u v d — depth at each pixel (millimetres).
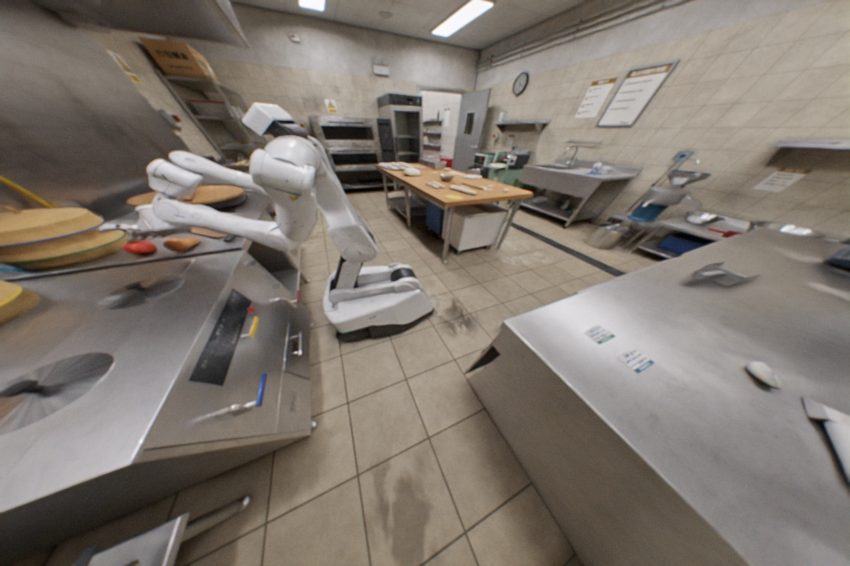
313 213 508
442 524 647
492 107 3740
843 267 695
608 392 338
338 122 2968
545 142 3108
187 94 2355
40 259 629
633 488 303
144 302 539
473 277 1764
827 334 450
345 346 1173
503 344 508
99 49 1424
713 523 225
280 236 547
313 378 1018
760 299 545
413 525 644
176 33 1522
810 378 366
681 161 1998
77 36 1301
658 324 464
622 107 2226
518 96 3229
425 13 2488
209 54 2569
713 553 233
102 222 726
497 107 3645
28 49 1018
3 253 589
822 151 1423
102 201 1075
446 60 3466
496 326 1319
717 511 232
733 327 461
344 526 640
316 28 2719
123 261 703
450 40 3194
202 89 2519
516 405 565
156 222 547
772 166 1601
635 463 282
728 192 1822
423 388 990
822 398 337
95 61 1357
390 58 3197
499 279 1748
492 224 1859
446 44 3312
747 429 299
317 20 2673
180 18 1484
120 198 1171
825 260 703
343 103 3400
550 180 2638
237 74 2768
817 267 692
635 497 306
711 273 576
